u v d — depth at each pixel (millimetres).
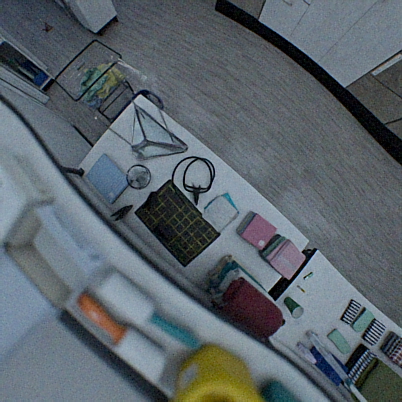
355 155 1624
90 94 1106
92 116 1641
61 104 1653
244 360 229
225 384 153
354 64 1244
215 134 1629
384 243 1572
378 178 1611
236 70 1666
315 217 1590
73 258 182
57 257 217
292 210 1594
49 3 1731
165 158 750
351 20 1075
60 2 1588
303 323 709
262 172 1614
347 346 689
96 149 752
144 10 1724
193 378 166
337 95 1618
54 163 249
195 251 727
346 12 1064
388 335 702
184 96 1648
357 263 1561
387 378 630
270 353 229
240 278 508
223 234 734
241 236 666
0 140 248
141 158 750
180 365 221
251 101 1647
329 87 1620
